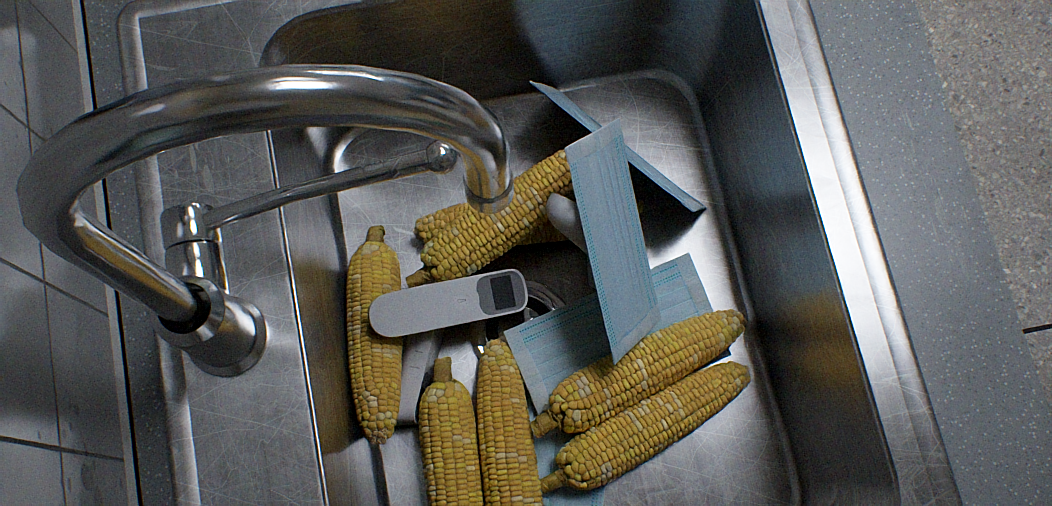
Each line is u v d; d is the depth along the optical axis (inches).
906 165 28.78
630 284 32.25
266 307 27.84
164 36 29.80
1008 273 64.47
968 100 67.29
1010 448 26.88
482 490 33.66
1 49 24.35
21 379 21.90
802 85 29.29
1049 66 67.81
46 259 24.41
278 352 27.54
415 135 36.69
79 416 24.48
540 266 35.49
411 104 15.30
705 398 32.78
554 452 33.86
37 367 22.77
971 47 68.19
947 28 68.54
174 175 28.77
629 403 32.62
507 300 33.38
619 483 33.68
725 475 33.72
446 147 24.91
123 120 14.33
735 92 32.98
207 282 24.46
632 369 32.36
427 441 32.49
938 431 26.87
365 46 32.11
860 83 29.39
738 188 34.34
